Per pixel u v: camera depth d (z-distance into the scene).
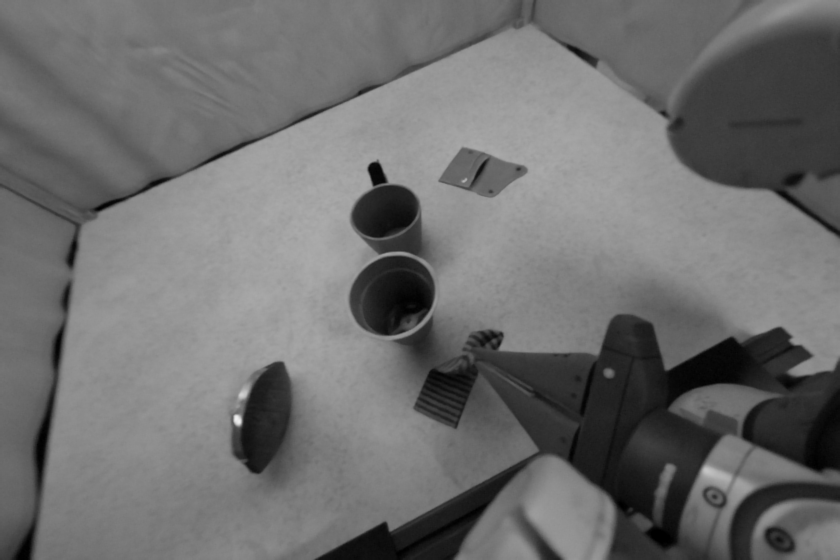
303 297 0.525
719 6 0.452
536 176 0.559
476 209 0.548
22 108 0.546
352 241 0.561
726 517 0.130
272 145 0.725
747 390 0.285
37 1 0.465
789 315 0.396
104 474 0.447
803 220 0.446
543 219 0.517
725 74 0.101
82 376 0.527
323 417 0.433
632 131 0.570
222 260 0.592
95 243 0.672
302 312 0.513
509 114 0.642
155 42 0.555
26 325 0.538
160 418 0.471
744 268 0.430
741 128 0.108
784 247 0.434
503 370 0.268
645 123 0.573
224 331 0.521
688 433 0.157
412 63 0.772
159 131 0.654
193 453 0.439
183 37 0.558
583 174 0.545
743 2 0.111
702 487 0.138
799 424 0.206
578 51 1.003
